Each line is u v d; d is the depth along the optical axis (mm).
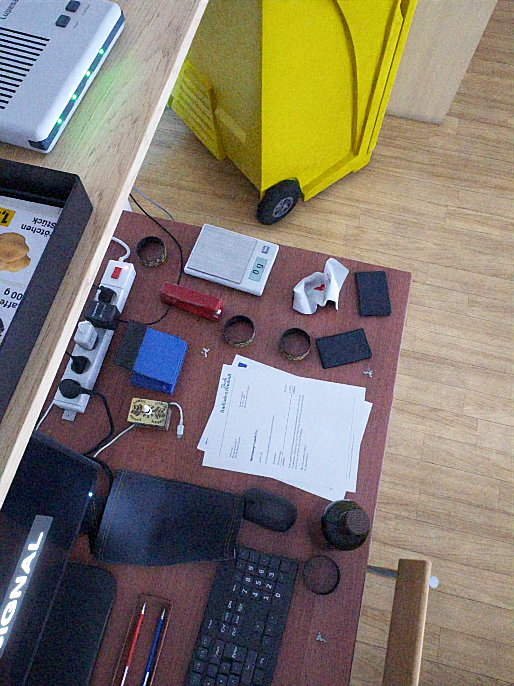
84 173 556
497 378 1855
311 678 877
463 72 2030
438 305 1959
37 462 638
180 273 1154
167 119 2277
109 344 1095
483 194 2148
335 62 1572
